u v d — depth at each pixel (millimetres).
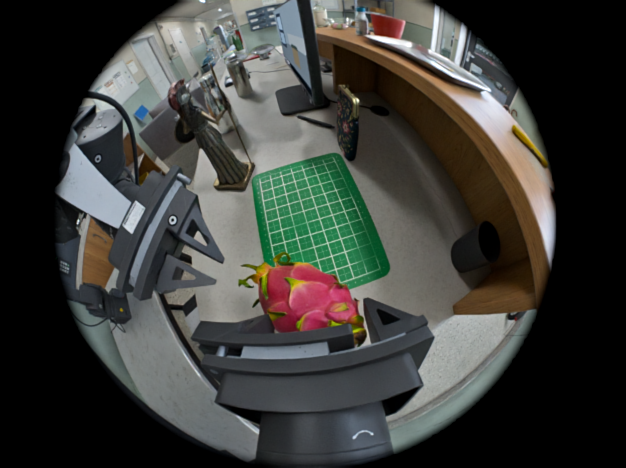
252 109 573
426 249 304
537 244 55
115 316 239
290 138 468
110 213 68
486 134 105
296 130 480
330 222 353
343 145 382
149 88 1501
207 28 3721
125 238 80
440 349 688
